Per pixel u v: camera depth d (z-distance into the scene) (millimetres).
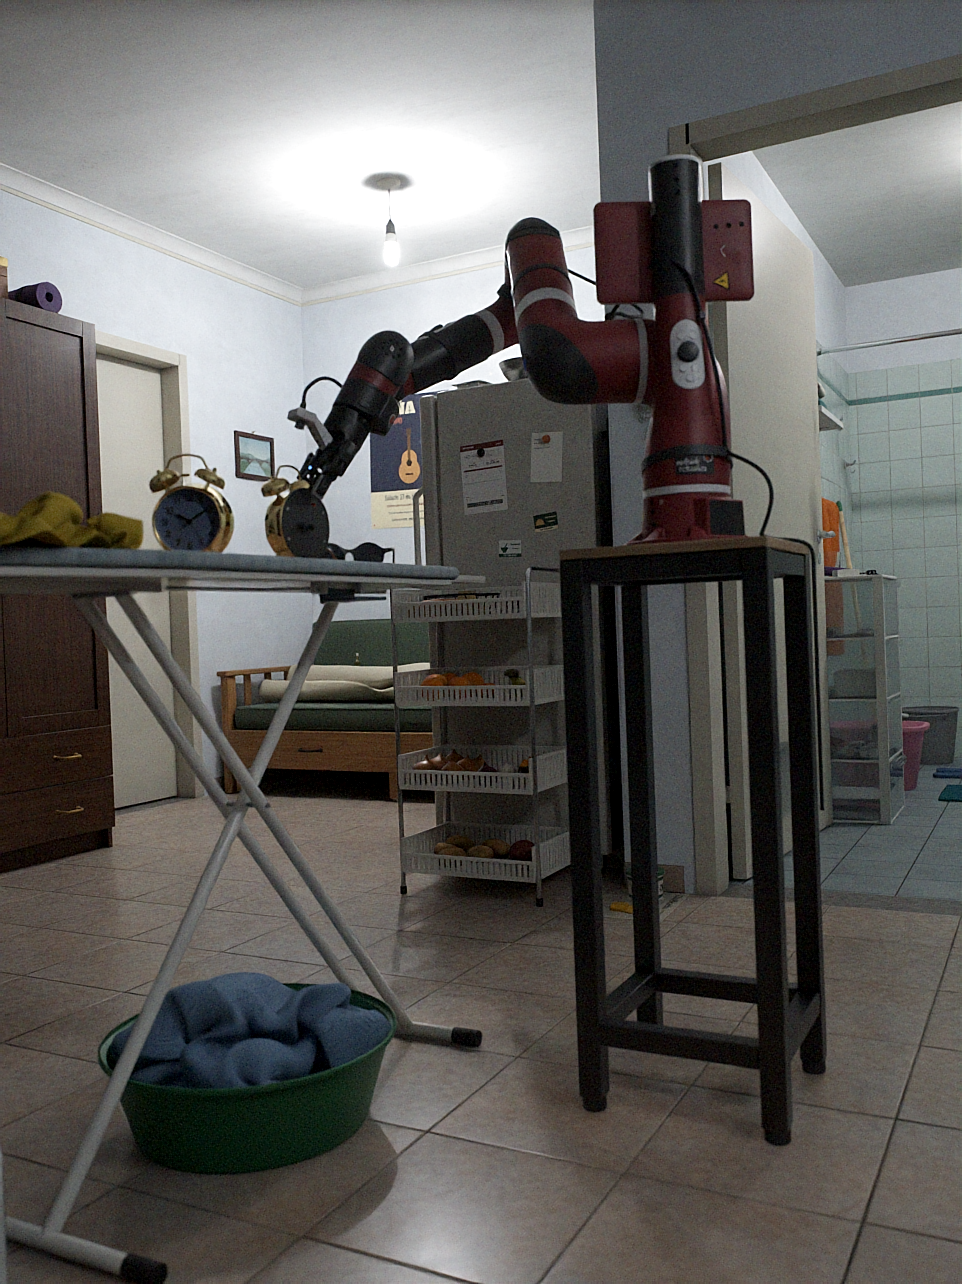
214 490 1683
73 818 3858
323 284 5889
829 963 2378
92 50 3477
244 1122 1520
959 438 5563
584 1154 1566
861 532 5795
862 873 3186
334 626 5767
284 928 2828
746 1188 1456
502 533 3333
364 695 5087
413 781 3116
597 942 1696
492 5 3310
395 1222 1405
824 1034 1815
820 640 3865
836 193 4499
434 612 3073
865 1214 1385
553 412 3245
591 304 5243
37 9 3241
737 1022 2053
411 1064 1913
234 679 5315
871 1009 2094
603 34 3080
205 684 5273
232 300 5530
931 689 5654
